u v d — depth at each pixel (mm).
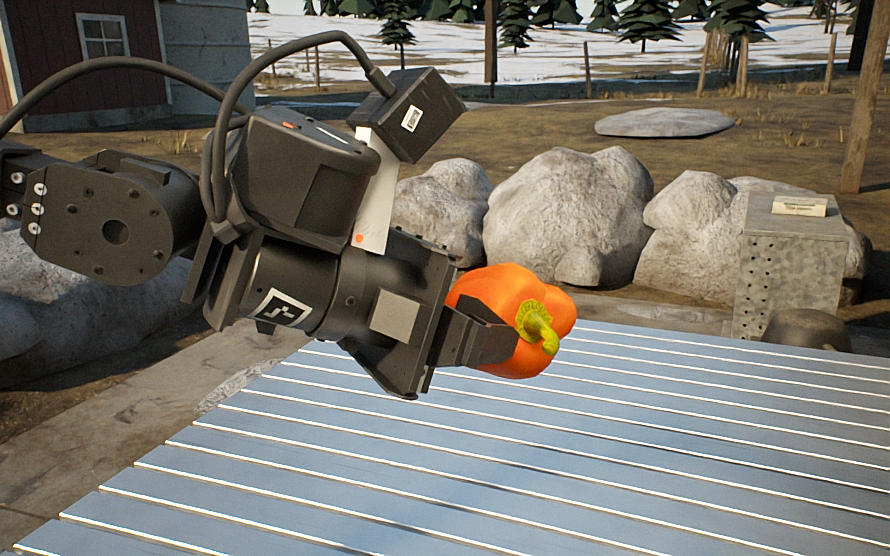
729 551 798
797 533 828
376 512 862
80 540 832
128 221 402
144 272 411
